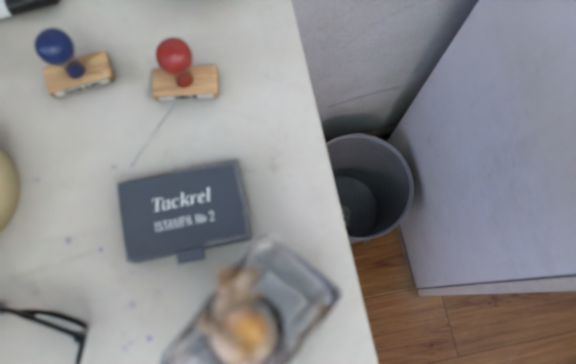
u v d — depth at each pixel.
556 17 0.523
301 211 0.447
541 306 1.297
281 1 0.499
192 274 0.433
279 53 0.485
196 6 0.497
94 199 0.450
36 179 0.454
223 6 0.497
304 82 0.477
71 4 0.498
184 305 0.427
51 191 0.452
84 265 0.435
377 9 0.749
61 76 0.461
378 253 1.332
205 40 0.488
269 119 0.468
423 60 0.965
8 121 0.468
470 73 0.742
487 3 0.655
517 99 0.629
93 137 0.464
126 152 0.460
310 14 0.724
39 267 0.435
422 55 0.942
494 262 0.790
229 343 0.206
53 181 0.454
